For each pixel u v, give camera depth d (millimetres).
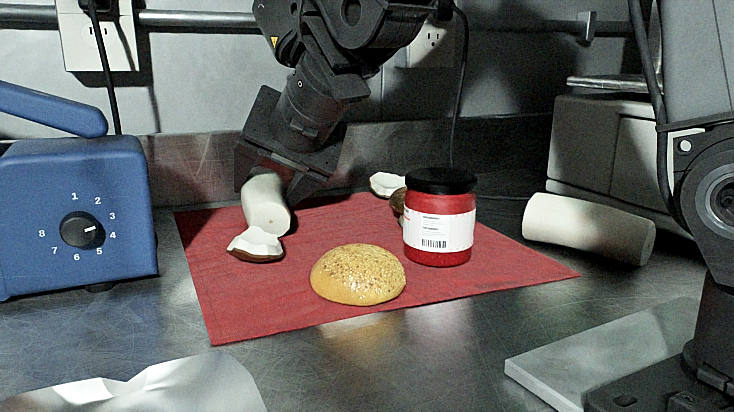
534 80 887
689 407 265
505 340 377
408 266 495
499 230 596
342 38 445
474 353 361
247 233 522
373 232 582
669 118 284
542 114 866
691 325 379
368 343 372
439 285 457
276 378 333
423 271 485
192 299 433
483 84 849
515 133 854
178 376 318
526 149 871
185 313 411
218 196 690
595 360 336
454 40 757
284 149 549
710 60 265
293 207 670
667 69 280
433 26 738
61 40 578
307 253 524
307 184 593
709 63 265
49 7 581
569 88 920
